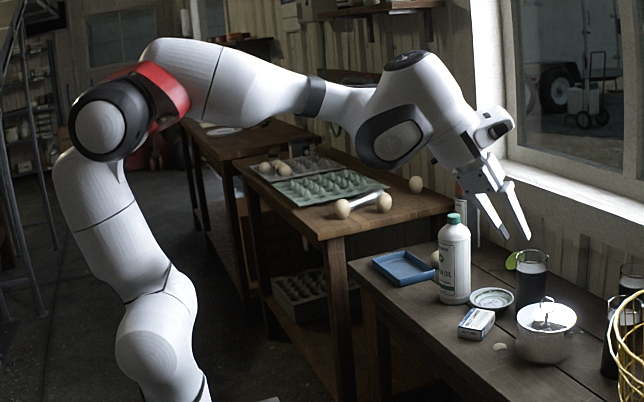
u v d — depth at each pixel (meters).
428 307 1.215
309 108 0.889
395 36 1.872
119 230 0.785
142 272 0.839
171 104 0.758
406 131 0.794
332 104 0.900
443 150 0.833
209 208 4.280
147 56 0.739
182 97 0.738
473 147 0.822
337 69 2.359
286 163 2.236
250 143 2.689
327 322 2.339
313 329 2.293
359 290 2.383
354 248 2.579
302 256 3.023
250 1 3.480
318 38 2.515
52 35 7.067
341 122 0.919
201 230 4.366
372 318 1.455
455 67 1.579
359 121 0.817
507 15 1.416
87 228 0.776
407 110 0.788
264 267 2.603
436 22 1.617
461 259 1.178
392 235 2.200
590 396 0.836
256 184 2.117
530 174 1.383
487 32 1.437
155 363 0.758
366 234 2.459
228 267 3.152
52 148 7.093
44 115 6.891
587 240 1.198
